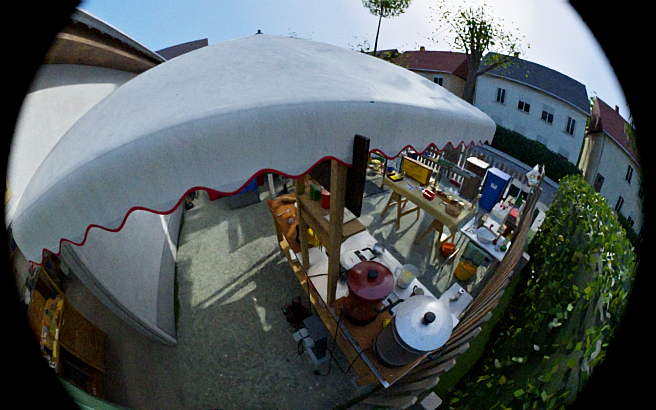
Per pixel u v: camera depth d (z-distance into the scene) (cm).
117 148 22.6
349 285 77.1
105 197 24.3
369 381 92.7
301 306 166.1
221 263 235.9
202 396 92.4
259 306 189.3
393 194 286.5
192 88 41.8
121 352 90.6
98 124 27.3
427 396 49.4
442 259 242.9
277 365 135.9
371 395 110.7
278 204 201.9
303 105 39.5
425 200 233.4
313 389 117.8
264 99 37.0
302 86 44.3
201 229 291.5
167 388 84.6
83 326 61.2
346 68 68.7
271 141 40.2
